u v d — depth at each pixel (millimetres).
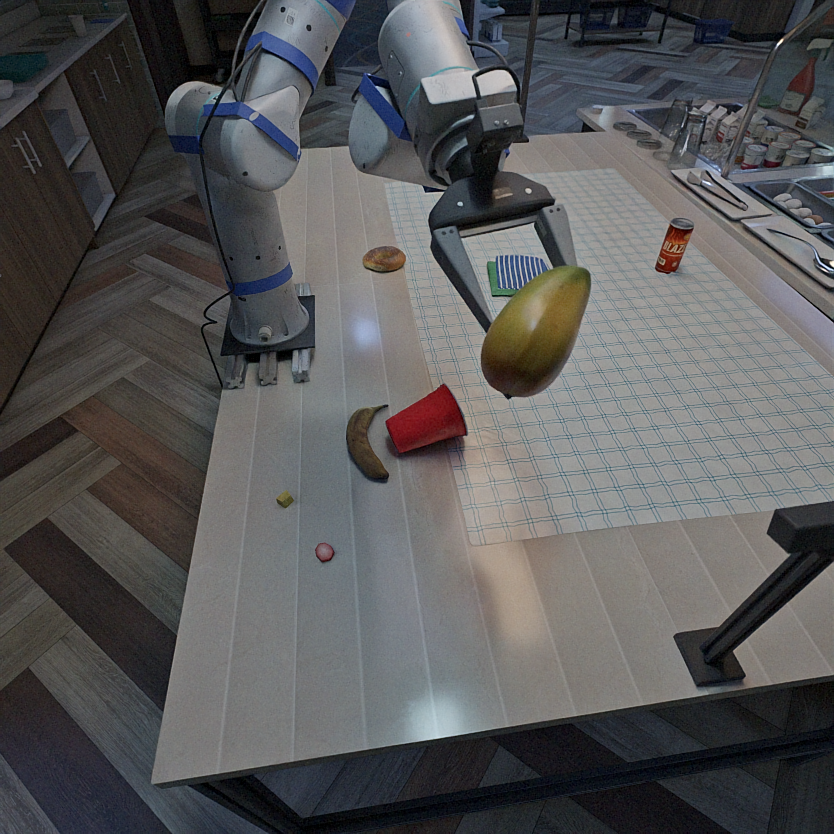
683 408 947
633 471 848
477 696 617
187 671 640
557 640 661
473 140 503
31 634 1585
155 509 1898
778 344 1074
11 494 1950
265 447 892
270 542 764
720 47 6965
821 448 878
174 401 2293
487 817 1265
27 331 2379
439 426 840
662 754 1352
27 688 1478
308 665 643
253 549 756
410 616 685
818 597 698
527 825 1253
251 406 963
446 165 566
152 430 2172
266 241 909
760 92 1578
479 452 879
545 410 947
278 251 941
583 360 1044
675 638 656
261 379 996
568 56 6692
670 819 1259
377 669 639
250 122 721
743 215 1584
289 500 806
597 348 1071
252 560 744
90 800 1296
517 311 449
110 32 3889
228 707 611
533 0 1635
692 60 6484
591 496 814
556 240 538
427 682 628
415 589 711
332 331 1121
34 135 2659
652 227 1439
